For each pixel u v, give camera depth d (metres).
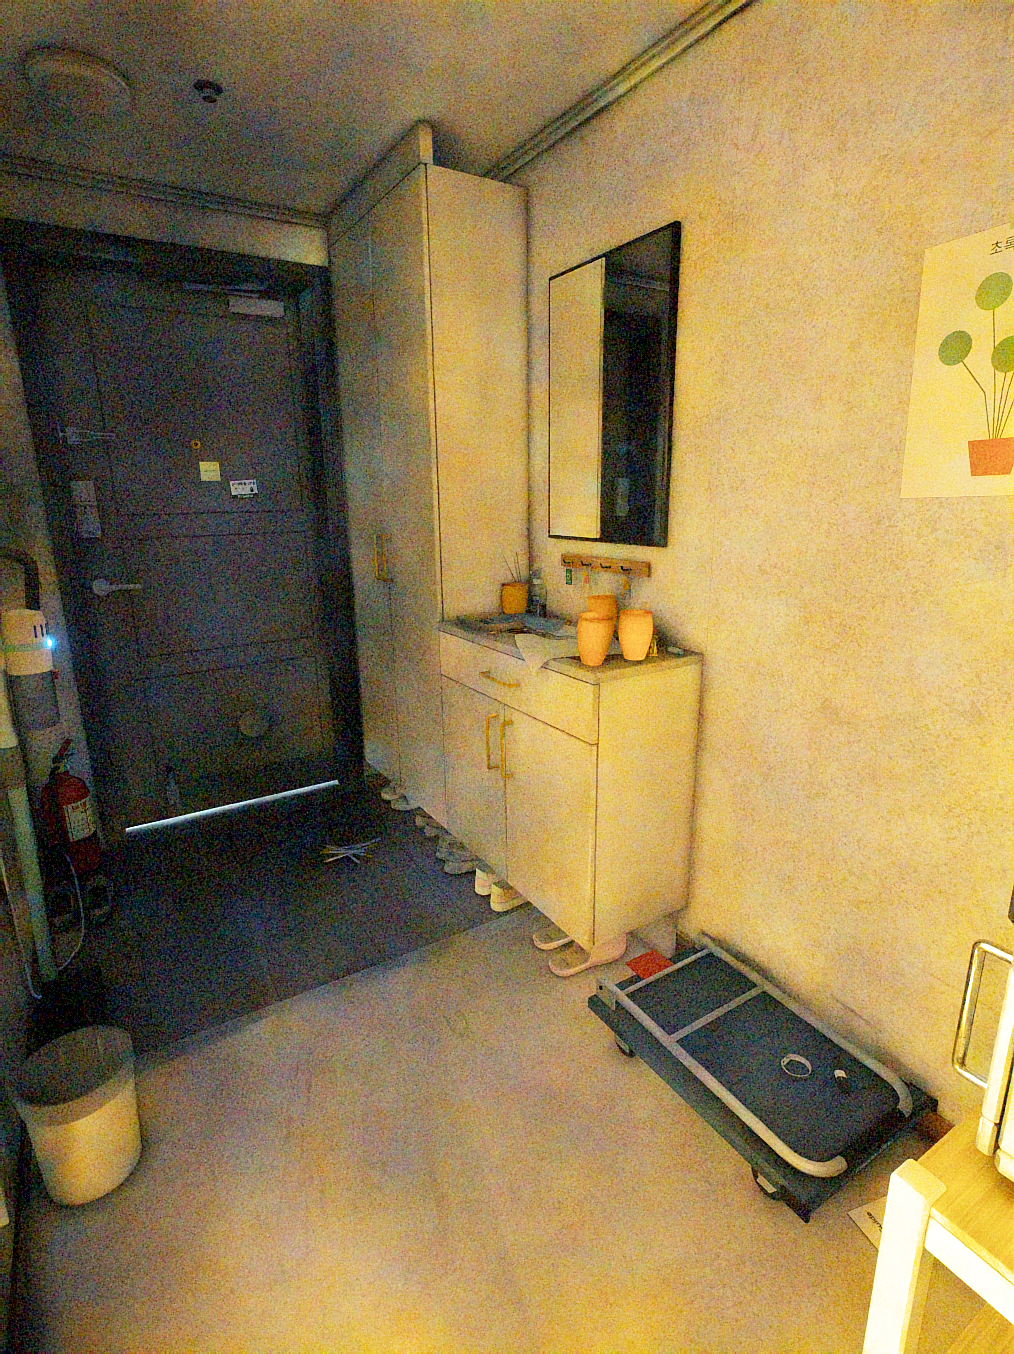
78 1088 1.440
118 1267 1.218
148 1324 1.133
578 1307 1.148
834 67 1.290
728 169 1.511
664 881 1.886
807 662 1.523
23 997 1.697
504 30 1.538
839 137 1.301
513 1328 1.120
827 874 1.558
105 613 2.600
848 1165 1.218
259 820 2.877
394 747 2.768
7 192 2.100
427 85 1.742
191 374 2.585
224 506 2.739
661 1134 1.452
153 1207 1.319
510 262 2.129
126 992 1.892
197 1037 1.726
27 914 1.985
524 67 1.674
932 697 1.306
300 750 3.114
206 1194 1.342
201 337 2.577
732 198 1.513
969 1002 0.558
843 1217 1.282
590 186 1.878
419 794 2.614
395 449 2.346
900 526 1.310
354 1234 1.266
